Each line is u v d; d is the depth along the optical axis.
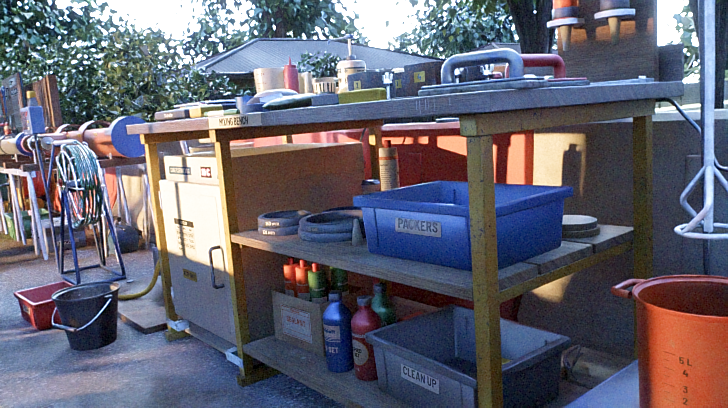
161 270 2.367
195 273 2.144
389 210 1.382
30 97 3.427
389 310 1.666
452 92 1.101
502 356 1.555
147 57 7.093
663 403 0.947
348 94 1.353
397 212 1.363
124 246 4.139
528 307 1.929
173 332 2.395
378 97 1.298
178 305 2.321
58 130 4.754
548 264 1.279
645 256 1.491
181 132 2.360
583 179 1.820
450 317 1.675
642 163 1.462
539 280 1.261
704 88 0.989
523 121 1.124
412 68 1.337
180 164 2.187
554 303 1.869
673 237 1.625
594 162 1.789
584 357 1.631
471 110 1.004
